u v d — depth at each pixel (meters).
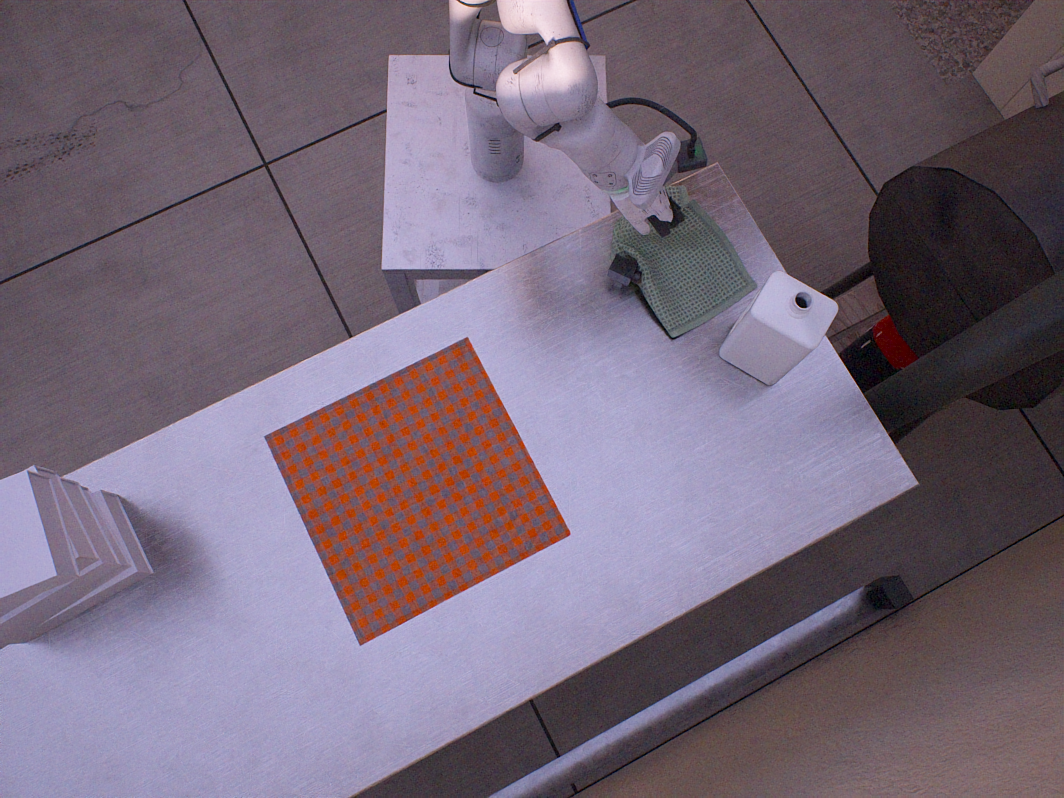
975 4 2.394
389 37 2.334
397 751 1.085
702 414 1.194
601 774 1.903
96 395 2.088
